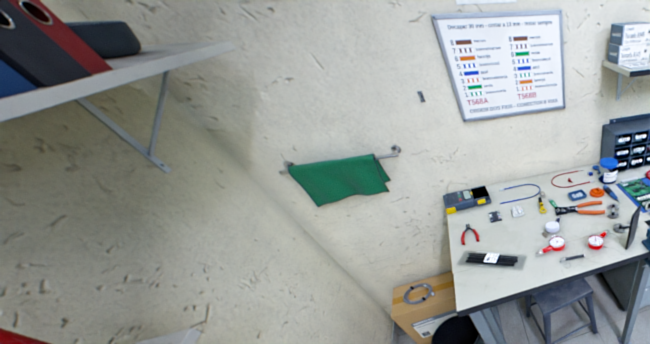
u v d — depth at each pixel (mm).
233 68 803
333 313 1200
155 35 716
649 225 1218
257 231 943
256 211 963
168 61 514
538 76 1107
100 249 564
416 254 1477
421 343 1647
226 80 814
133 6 677
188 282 699
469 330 1583
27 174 501
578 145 1398
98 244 563
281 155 980
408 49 917
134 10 681
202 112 839
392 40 888
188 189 764
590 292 1408
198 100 820
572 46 1090
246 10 743
